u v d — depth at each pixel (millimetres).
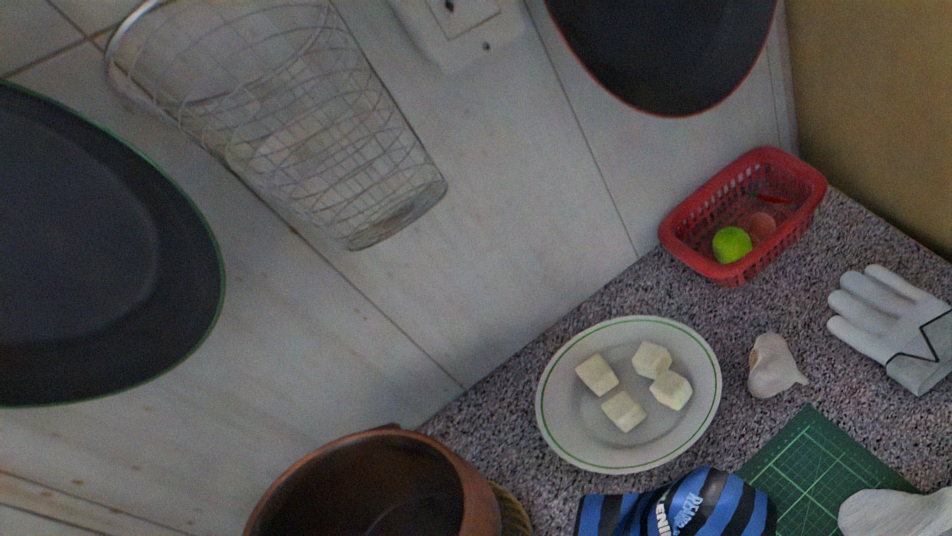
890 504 622
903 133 711
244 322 488
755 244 723
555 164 605
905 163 743
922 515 595
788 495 634
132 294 409
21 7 328
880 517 617
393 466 574
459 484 587
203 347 478
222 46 391
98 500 486
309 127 447
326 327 536
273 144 437
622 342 688
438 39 443
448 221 560
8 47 332
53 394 382
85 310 397
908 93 666
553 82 557
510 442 656
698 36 600
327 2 387
